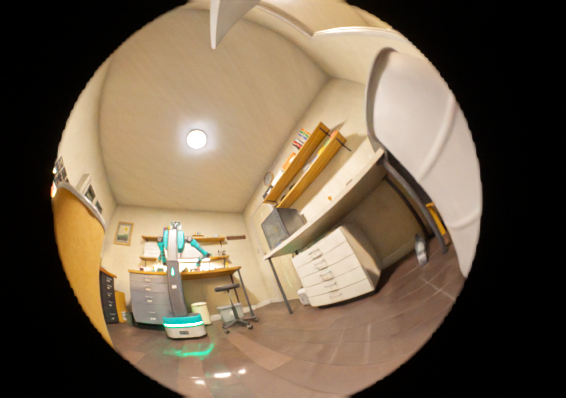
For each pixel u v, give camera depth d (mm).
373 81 168
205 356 299
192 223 2504
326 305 792
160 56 418
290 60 1038
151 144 1296
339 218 1203
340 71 969
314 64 1110
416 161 179
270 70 1135
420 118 98
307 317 744
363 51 346
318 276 881
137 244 1481
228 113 1492
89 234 180
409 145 178
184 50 527
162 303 869
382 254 836
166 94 904
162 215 2189
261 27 525
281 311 1219
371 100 223
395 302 261
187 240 1497
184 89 978
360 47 317
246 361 280
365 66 547
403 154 225
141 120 954
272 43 778
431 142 97
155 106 940
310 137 1449
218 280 1969
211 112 1389
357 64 605
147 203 2006
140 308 614
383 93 165
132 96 612
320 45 618
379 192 946
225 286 1132
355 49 387
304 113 1826
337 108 1307
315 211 1599
